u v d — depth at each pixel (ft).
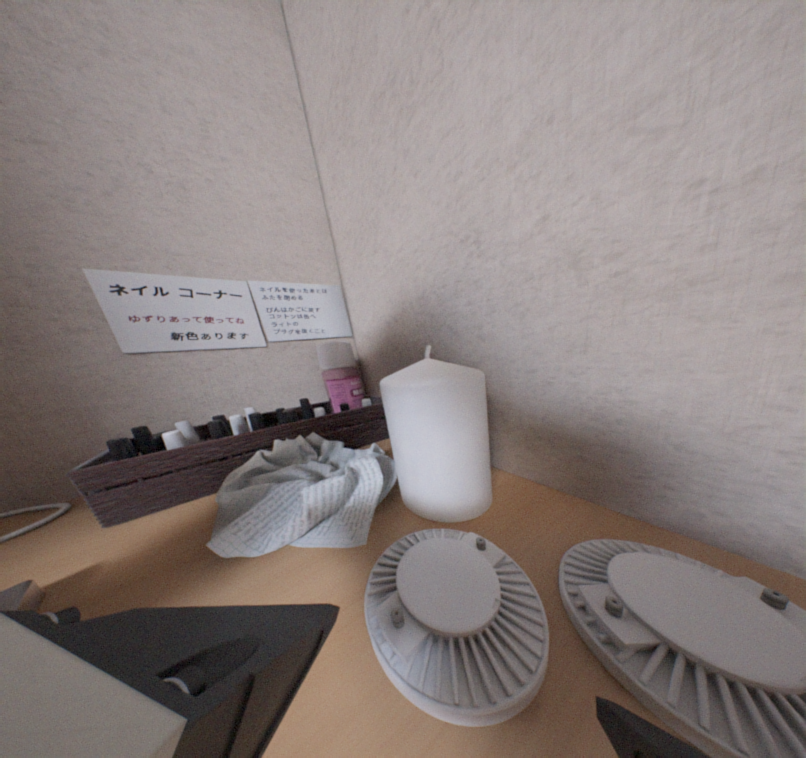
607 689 0.241
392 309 0.970
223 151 0.932
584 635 0.277
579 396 0.517
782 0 0.251
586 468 0.550
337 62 0.801
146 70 0.797
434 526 0.495
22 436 0.773
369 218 0.913
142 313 0.872
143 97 0.803
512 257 0.542
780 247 0.291
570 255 0.457
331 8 0.751
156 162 0.841
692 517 0.429
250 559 0.461
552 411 0.574
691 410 0.391
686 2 0.292
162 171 0.852
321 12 0.791
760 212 0.295
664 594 0.276
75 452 0.841
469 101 0.517
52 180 0.731
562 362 0.524
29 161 0.704
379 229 0.885
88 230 0.782
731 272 0.323
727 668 0.212
